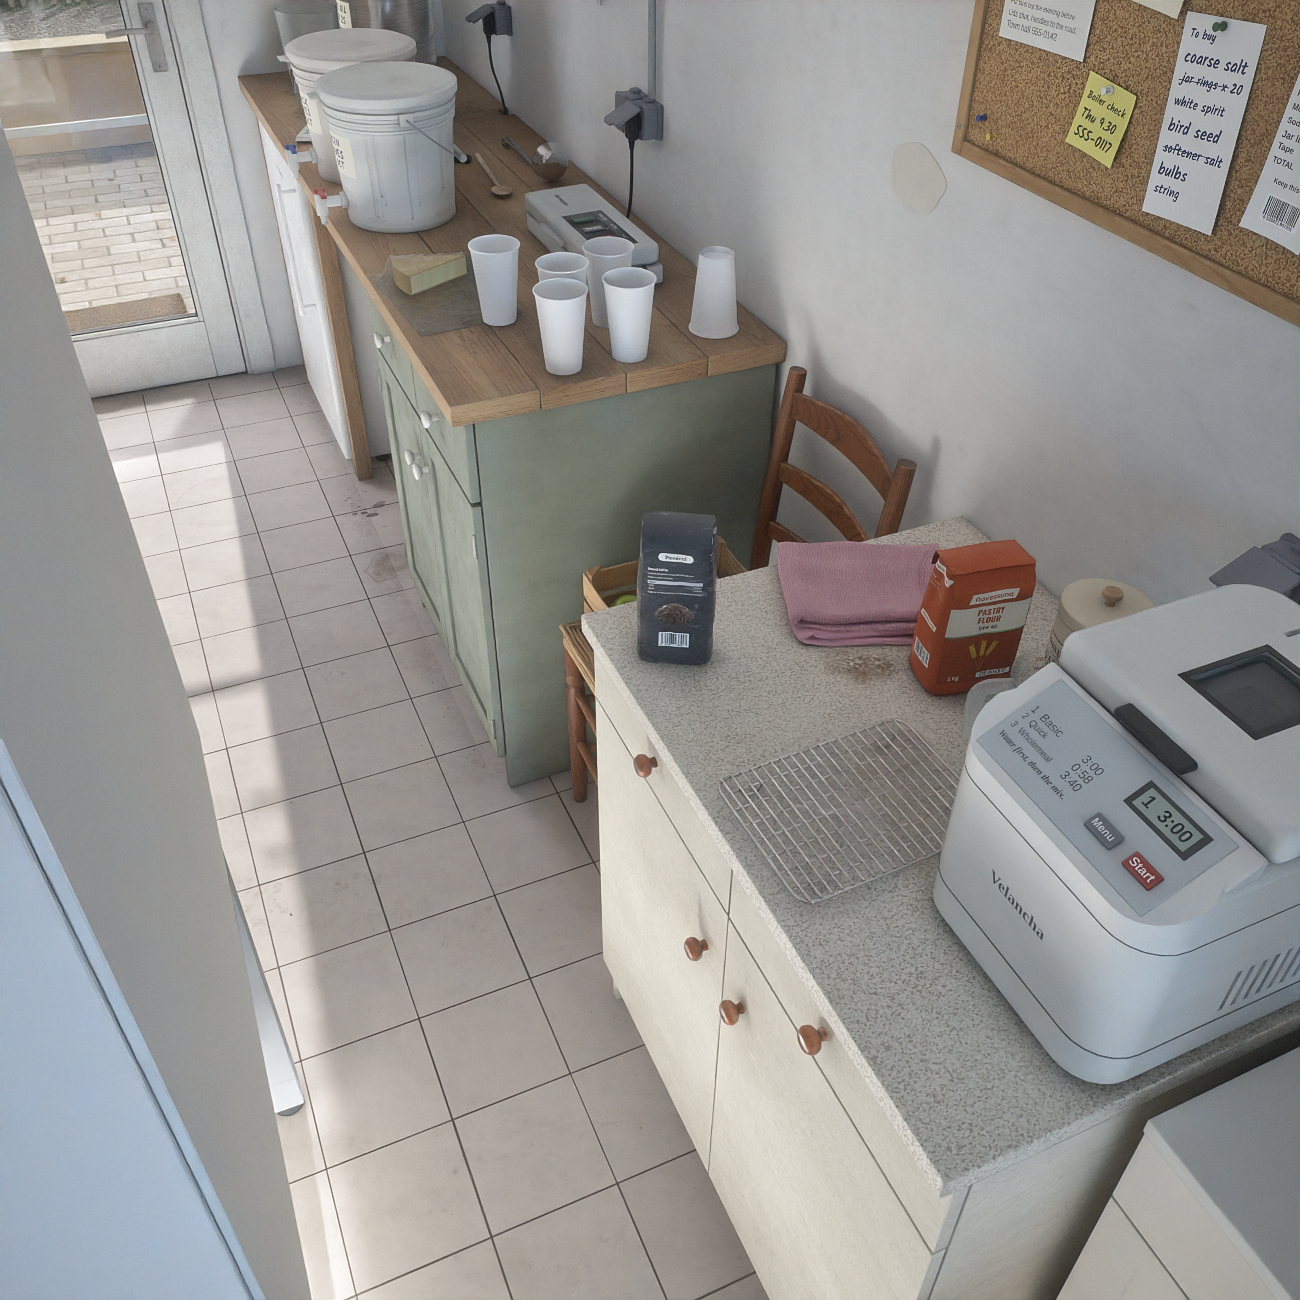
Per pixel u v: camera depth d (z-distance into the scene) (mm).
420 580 2788
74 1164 539
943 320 1666
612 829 1743
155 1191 575
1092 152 1317
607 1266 1746
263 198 3607
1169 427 1335
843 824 1270
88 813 532
